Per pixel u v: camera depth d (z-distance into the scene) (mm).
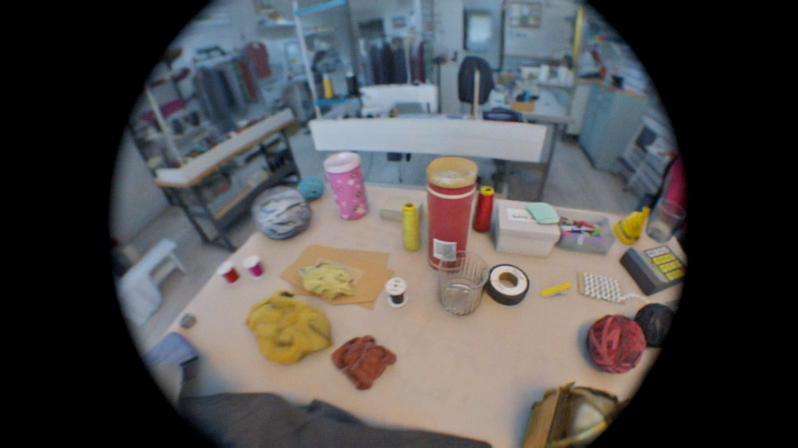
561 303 397
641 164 1780
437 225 410
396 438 238
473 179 354
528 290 429
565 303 396
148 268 1319
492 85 1751
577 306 387
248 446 173
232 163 3278
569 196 2010
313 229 627
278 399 274
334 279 468
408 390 320
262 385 330
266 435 195
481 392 307
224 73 2702
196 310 444
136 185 2129
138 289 1246
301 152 3357
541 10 3518
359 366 334
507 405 287
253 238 620
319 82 4433
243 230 2036
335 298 453
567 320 370
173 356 310
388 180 2467
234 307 450
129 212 2082
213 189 1654
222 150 1516
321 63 4802
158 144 1390
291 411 250
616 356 254
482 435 262
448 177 350
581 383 287
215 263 1731
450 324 396
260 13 3194
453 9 3285
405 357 360
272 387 328
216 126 3076
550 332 360
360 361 335
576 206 1892
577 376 297
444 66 3178
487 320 394
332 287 455
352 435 221
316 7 901
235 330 408
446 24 3474
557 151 2748
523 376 314
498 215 505
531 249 481
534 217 472
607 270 435
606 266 443
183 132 1230
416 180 2419
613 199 1922
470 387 314
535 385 301
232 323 420
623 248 472
